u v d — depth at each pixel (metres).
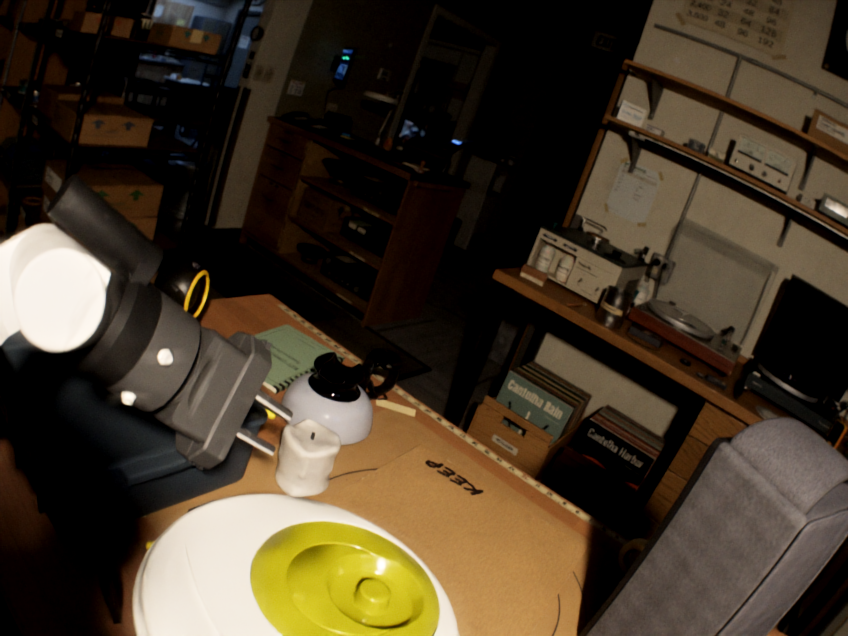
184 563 0.359
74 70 5.231
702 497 0.493
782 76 1.939
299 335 1.069
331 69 3.918
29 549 0.430
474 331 4.019
